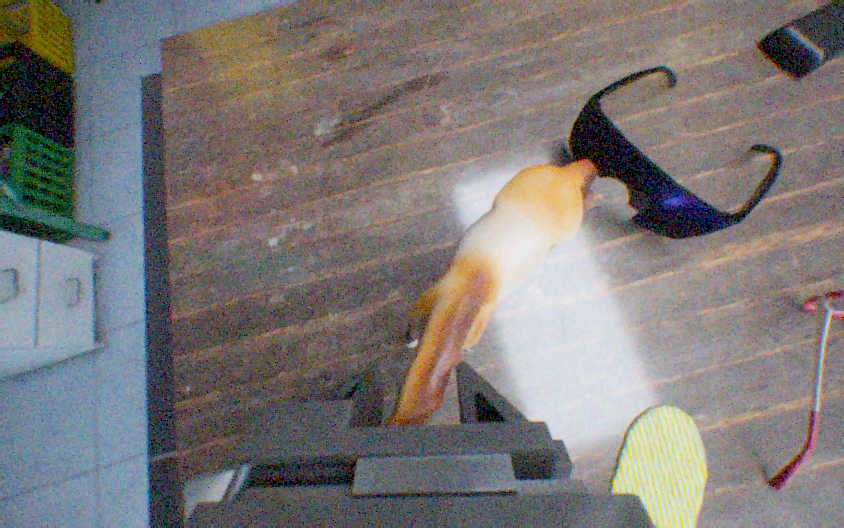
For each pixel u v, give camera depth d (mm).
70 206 1265
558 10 357
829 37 294
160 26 1513
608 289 273
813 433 205
